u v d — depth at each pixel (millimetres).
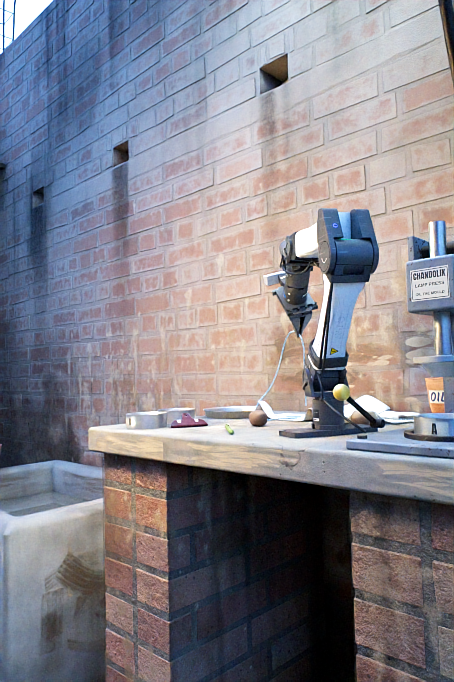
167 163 2222
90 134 2645
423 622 772
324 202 1677
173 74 2210
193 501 1230
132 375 2356
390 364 1507
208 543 1255
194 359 2076
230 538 1306
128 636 1261
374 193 1553
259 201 1860
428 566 769
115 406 2438
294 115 1766
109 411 2464
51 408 2842
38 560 1546
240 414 1478
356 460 816
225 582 1287
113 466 1319
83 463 2613
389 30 1536
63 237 2805
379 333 1533
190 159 2120
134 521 1256
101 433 1302
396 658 799
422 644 771
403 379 1480
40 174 3004
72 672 1600
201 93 2083
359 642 839
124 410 2383
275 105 1823
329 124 1669
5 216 3307
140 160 2353
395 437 861
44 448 2884
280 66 1873
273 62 1848
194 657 1201
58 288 2827
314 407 1065
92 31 2655
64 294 2781
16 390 3140
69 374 2726
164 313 2209
